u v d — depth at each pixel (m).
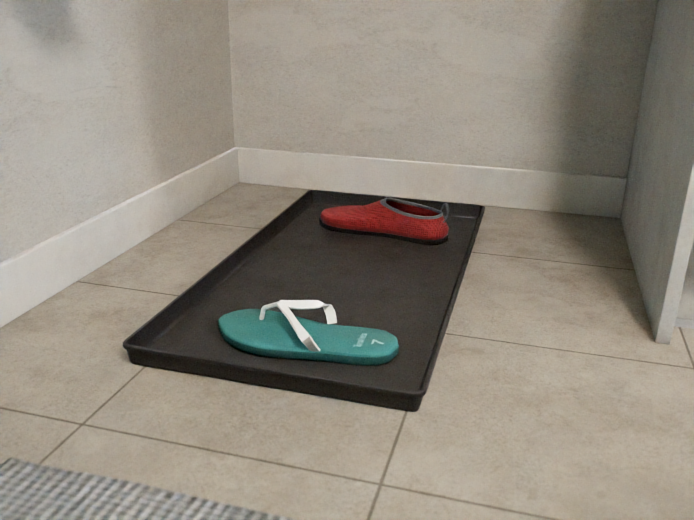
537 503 0.638
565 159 1.437
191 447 0.709
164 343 0.905
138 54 1.208
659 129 1.098
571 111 1.400
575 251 1.253
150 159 1.286
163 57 1.288
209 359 0.816
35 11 0.955
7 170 0.940
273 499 0.639
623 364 0.877
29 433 0.727
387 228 1.288
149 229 1.289
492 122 1.451
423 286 1.088
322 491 0.650
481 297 1.061
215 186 1.537
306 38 1.496
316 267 1.155
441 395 0.805
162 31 1.274
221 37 1.505
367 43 1.464
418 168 1.520
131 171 1.230
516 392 0.813
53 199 1.038
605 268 1.178
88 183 1.115
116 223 1.183
